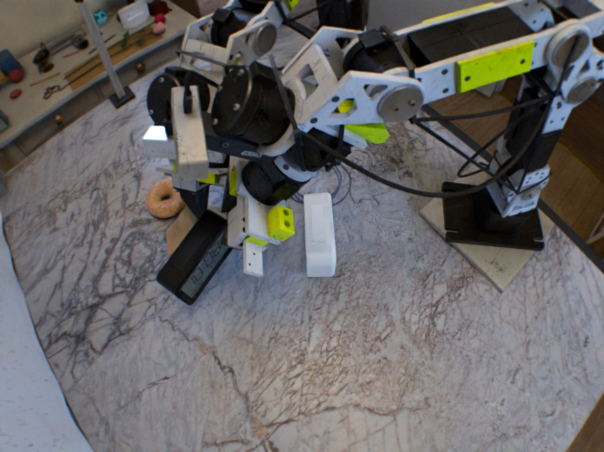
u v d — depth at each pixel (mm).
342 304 621
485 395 541
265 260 659
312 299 626
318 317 611
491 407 530
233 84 300
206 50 395
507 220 611
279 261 658
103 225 696
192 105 310
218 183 518
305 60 314
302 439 519
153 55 1172
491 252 649
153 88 386
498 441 502
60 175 762
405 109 308
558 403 522
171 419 529
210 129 311
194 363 574
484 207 635
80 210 714
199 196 531
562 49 271
